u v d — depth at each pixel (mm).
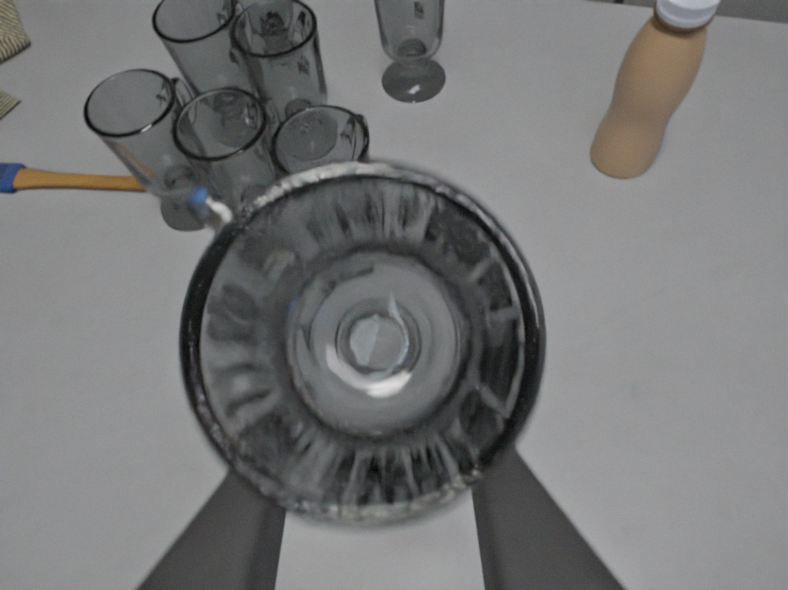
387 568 409
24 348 514
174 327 512
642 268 503
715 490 416
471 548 411
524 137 581
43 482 458
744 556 396
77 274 547
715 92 588
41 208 588
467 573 404
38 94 666
